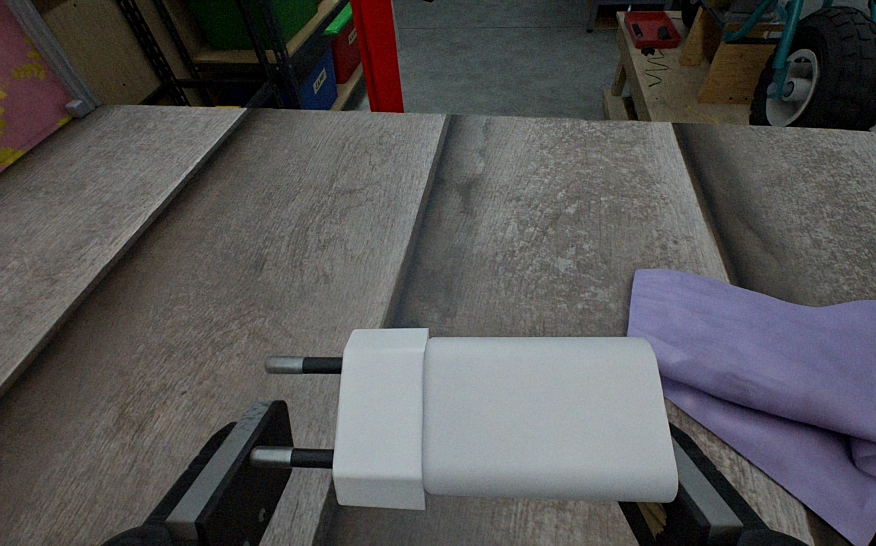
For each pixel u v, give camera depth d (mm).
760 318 261
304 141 488
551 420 69
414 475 72
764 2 1049
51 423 281
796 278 310
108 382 298
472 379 73
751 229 345
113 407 285
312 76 1868
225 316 329
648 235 350
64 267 380
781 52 936
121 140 525
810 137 420
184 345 314
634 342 74
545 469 67
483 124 482
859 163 389
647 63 1522
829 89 836
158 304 343
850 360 231
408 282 337
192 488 73
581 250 345
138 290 355
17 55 502
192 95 1741
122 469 257
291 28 1689
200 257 375
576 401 70
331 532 226
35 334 332
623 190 389
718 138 430
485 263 344
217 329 321
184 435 268
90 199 447
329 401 276
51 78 545
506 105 2264
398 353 81
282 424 99
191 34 1703
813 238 334
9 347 325
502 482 67
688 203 371
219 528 71
